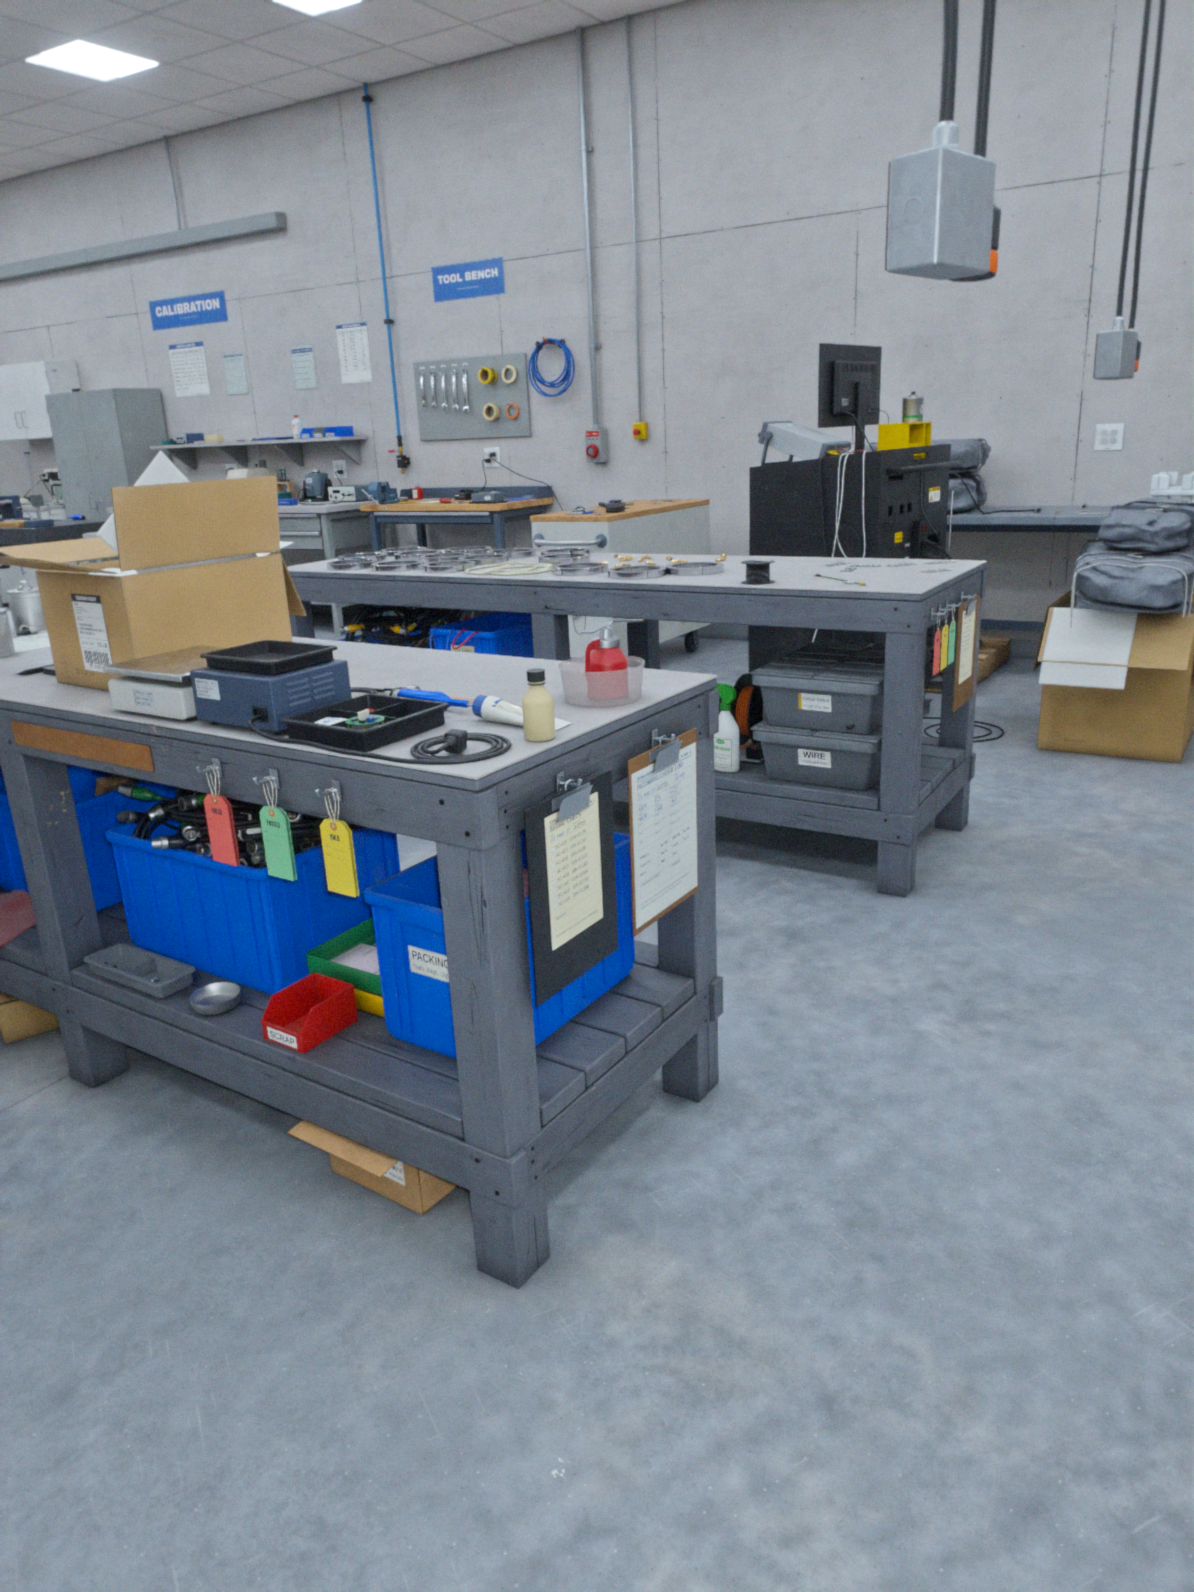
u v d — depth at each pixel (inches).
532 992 75.97
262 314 332.01
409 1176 78.11
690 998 86.46
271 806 70.32
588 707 74.09
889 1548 54.01
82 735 80.68
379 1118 74.05
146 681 76.92
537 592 140.78
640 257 265.85
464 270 291.75
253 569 89.67
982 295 229.96
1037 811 152.00
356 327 315.22
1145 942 113.62
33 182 366.55
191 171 330.22
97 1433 62.34
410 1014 77.33
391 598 153.79
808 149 239.26
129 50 257.69
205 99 296.55
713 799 84.65
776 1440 60.00
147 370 364.41
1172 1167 80.00
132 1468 60.10
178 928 90.79
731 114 245.43
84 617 84.77
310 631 167.72
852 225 239.12
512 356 290.90
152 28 244.88
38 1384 65.81
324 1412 63.02
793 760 130.61
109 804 103.11
